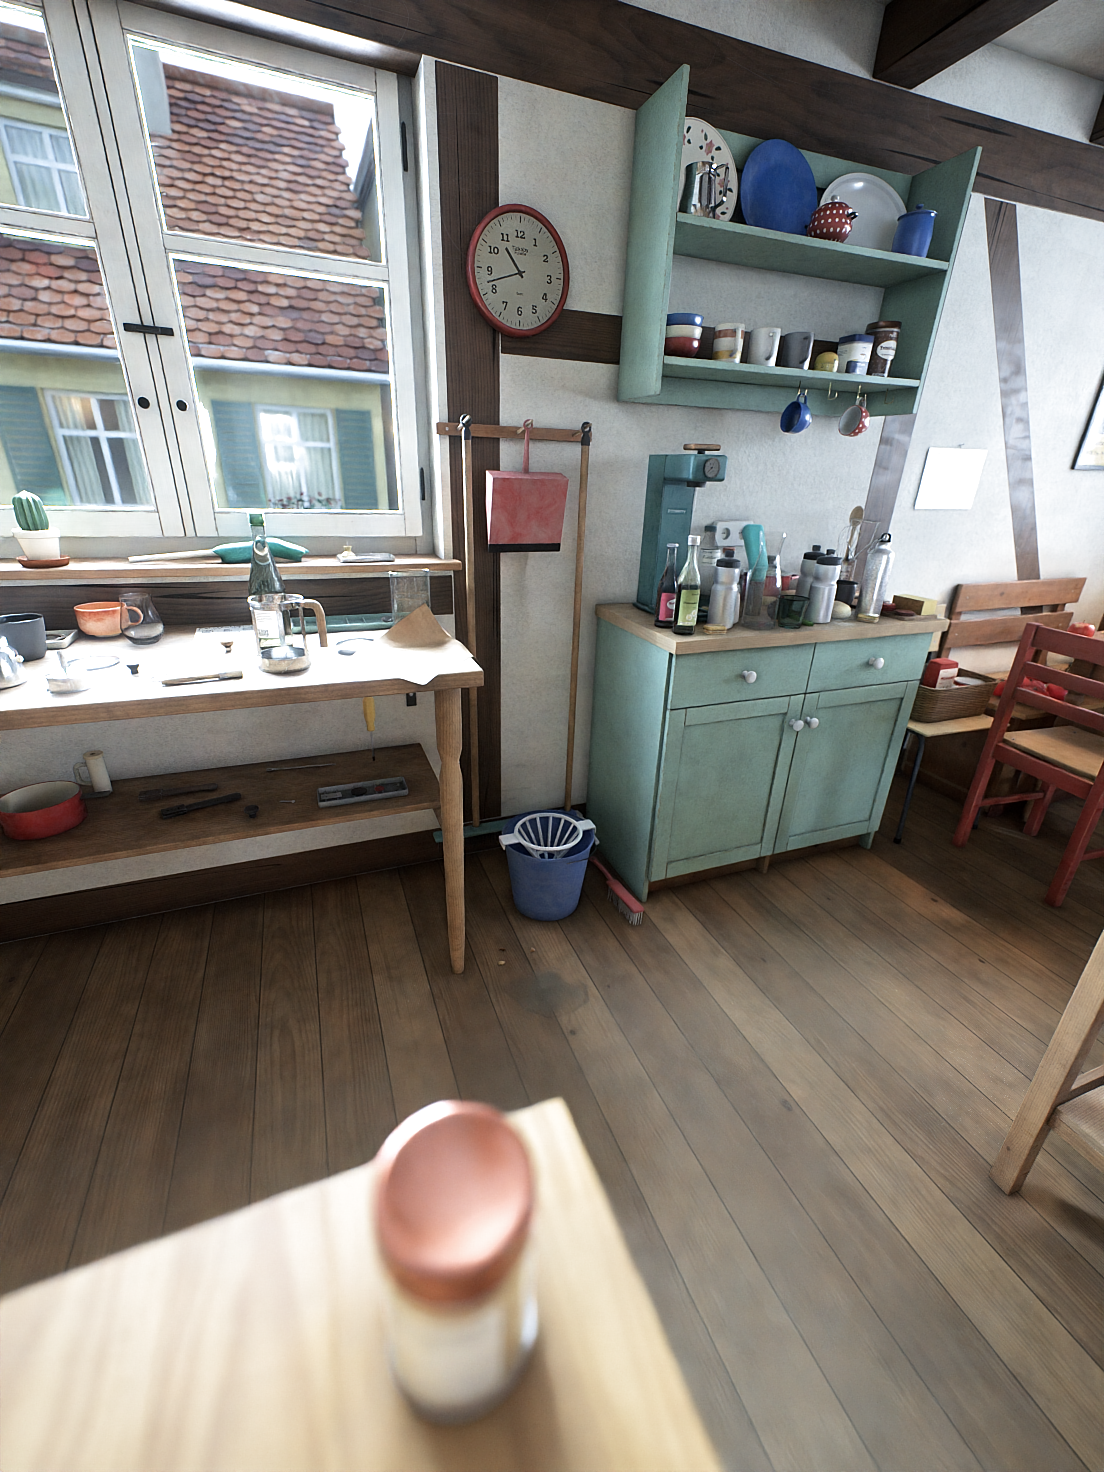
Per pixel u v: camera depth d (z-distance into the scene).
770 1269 1.110
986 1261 1.136
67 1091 1.380
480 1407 0.281
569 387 1.770
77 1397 0.285
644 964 1.771
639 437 1.898
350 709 1.891
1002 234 2.087
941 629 1.979
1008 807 2.633
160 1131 1.303
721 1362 0.996
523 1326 0.288
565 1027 1.565
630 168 1.624
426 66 1.408
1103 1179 1.277
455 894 1.603
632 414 1.864
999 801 2.354
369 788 1.716
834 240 1.692
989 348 2.241
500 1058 1.478
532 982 1.697
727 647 1.699
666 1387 0.291
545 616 2.008
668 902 2.029
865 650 1.929
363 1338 0.304
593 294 1.702
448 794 1.482
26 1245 1.118
